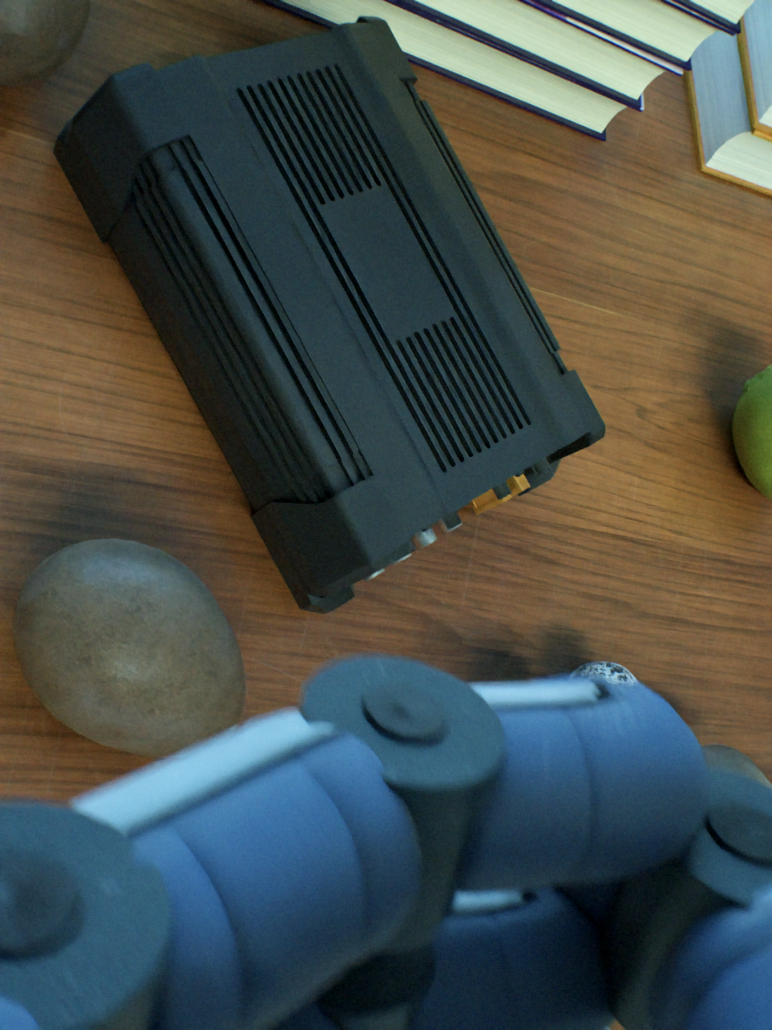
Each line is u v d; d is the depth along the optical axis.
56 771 0.370
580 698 0.083
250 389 0.401
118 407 0.415
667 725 0.083
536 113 0.569
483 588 0.475
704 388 0.578
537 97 0.565
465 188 0.461
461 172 0.464
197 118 0.400
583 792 0.077
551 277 0.545
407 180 0.442
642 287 0.575
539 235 0.548
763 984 0.076
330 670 0.078
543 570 0.494
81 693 0.335
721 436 0.574
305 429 0.395
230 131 0.403
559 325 0.539
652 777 0.080
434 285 0.434
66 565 0.342
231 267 0.400
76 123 0.408
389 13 0.516
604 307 0.557
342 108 0.435
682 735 0.083
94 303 0.422
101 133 0.403
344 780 0.068
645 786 0.079
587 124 0.582
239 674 0.362
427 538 0.444
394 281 0.425
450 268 0.440
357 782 0.069
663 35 0.526
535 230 0.548
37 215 0.420
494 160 0.547
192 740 0.354
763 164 0.633
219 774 0.067
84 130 0.407
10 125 0.425
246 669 0.413
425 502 0.402
